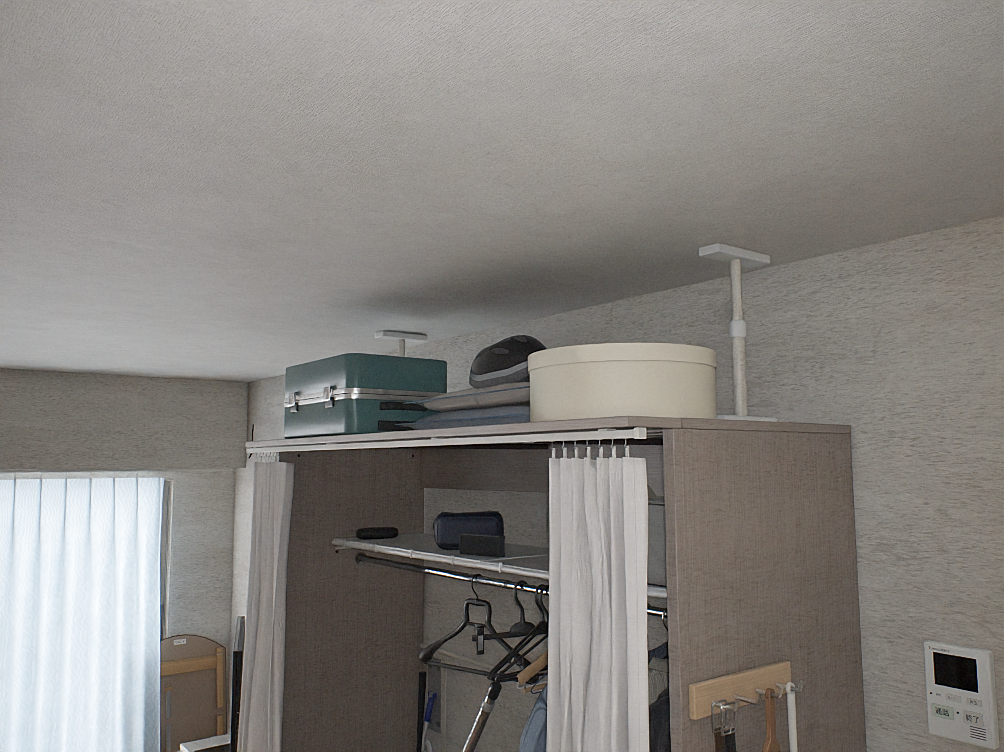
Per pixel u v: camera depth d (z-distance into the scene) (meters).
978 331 1.728
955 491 1.744
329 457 3.120
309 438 2.524
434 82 1.096
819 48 1.012
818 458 1.831
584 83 1.102
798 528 1.761
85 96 1.132
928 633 1.770
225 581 5.024
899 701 1.809
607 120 1.221
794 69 1.066
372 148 1.324
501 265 2.109
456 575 2.630
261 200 1.581
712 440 1.611
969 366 1.738
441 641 2.606
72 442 4.418
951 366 1.767
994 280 1.709
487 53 1.020
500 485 2.936
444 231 1.798
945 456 1.765
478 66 1.053
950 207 1.649
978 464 1.712
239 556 4.978
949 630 1.736
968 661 1.675
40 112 1.182
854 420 1.933
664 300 2.422
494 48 1.007
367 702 3.126
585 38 0.985
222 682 4.881
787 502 1.745
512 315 2.821
